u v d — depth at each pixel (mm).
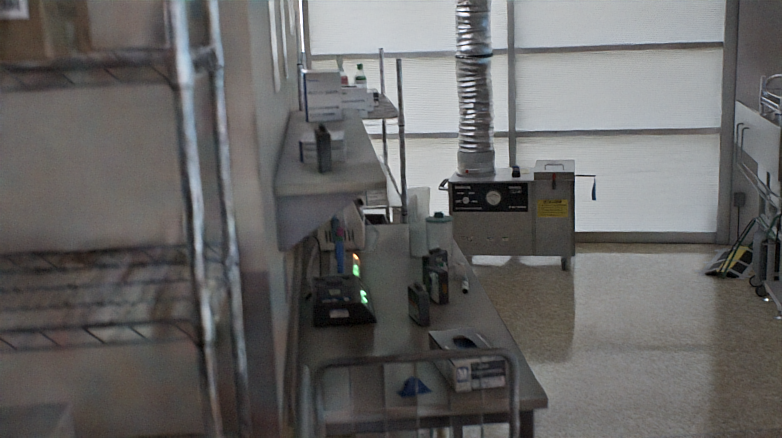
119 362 1836
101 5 1688
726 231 6840
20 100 1714
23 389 1834
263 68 2069
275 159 2352
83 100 1722
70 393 1842
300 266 3175
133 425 1866
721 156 6728
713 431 3953
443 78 7012
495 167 6548
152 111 1735
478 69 6316
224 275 1553
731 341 4959
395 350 2498
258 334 1841
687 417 4094
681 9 6594
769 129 4752
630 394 4355
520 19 6813
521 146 7020
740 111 5578
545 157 7004
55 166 1744
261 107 1925
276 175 2276
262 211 1790
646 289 5897
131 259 1793
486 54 6306
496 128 7023
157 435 1874
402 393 2206
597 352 4887
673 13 6610
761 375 4506
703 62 6648
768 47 6487
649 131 6817
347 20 7049
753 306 5493
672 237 6957
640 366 4679
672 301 5645
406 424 2192
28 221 1763
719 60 6624
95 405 1851
